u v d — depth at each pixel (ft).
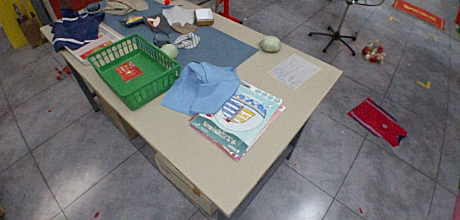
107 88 2.913
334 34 8.067
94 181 4.585
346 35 8.687
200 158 2.273
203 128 2.450
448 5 12.496
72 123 5.571
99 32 3.815
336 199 4.443
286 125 2.571
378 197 4.447
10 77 6.741
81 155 4.978
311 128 5.631
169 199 4.407
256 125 2.492
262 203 4.394
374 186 4.612
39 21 8.069
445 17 10.945
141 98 2.608
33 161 4.803
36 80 6.641
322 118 5.852
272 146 2.383
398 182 4.657
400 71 7.296
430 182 4.620
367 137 5.467
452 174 4.714
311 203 4.395
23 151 4.958
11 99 6.080
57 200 4.259
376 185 4.626
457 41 9.180
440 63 7.781
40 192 4.337
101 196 4.382
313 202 4.408
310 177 4.766
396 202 4.358
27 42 8.083
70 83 6.559
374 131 5.561
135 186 4.558
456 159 4.987
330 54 7.771
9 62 7.289
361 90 6.597
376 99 6.361
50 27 4.009
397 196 4.444
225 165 2.228
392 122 5.753
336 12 10.032
